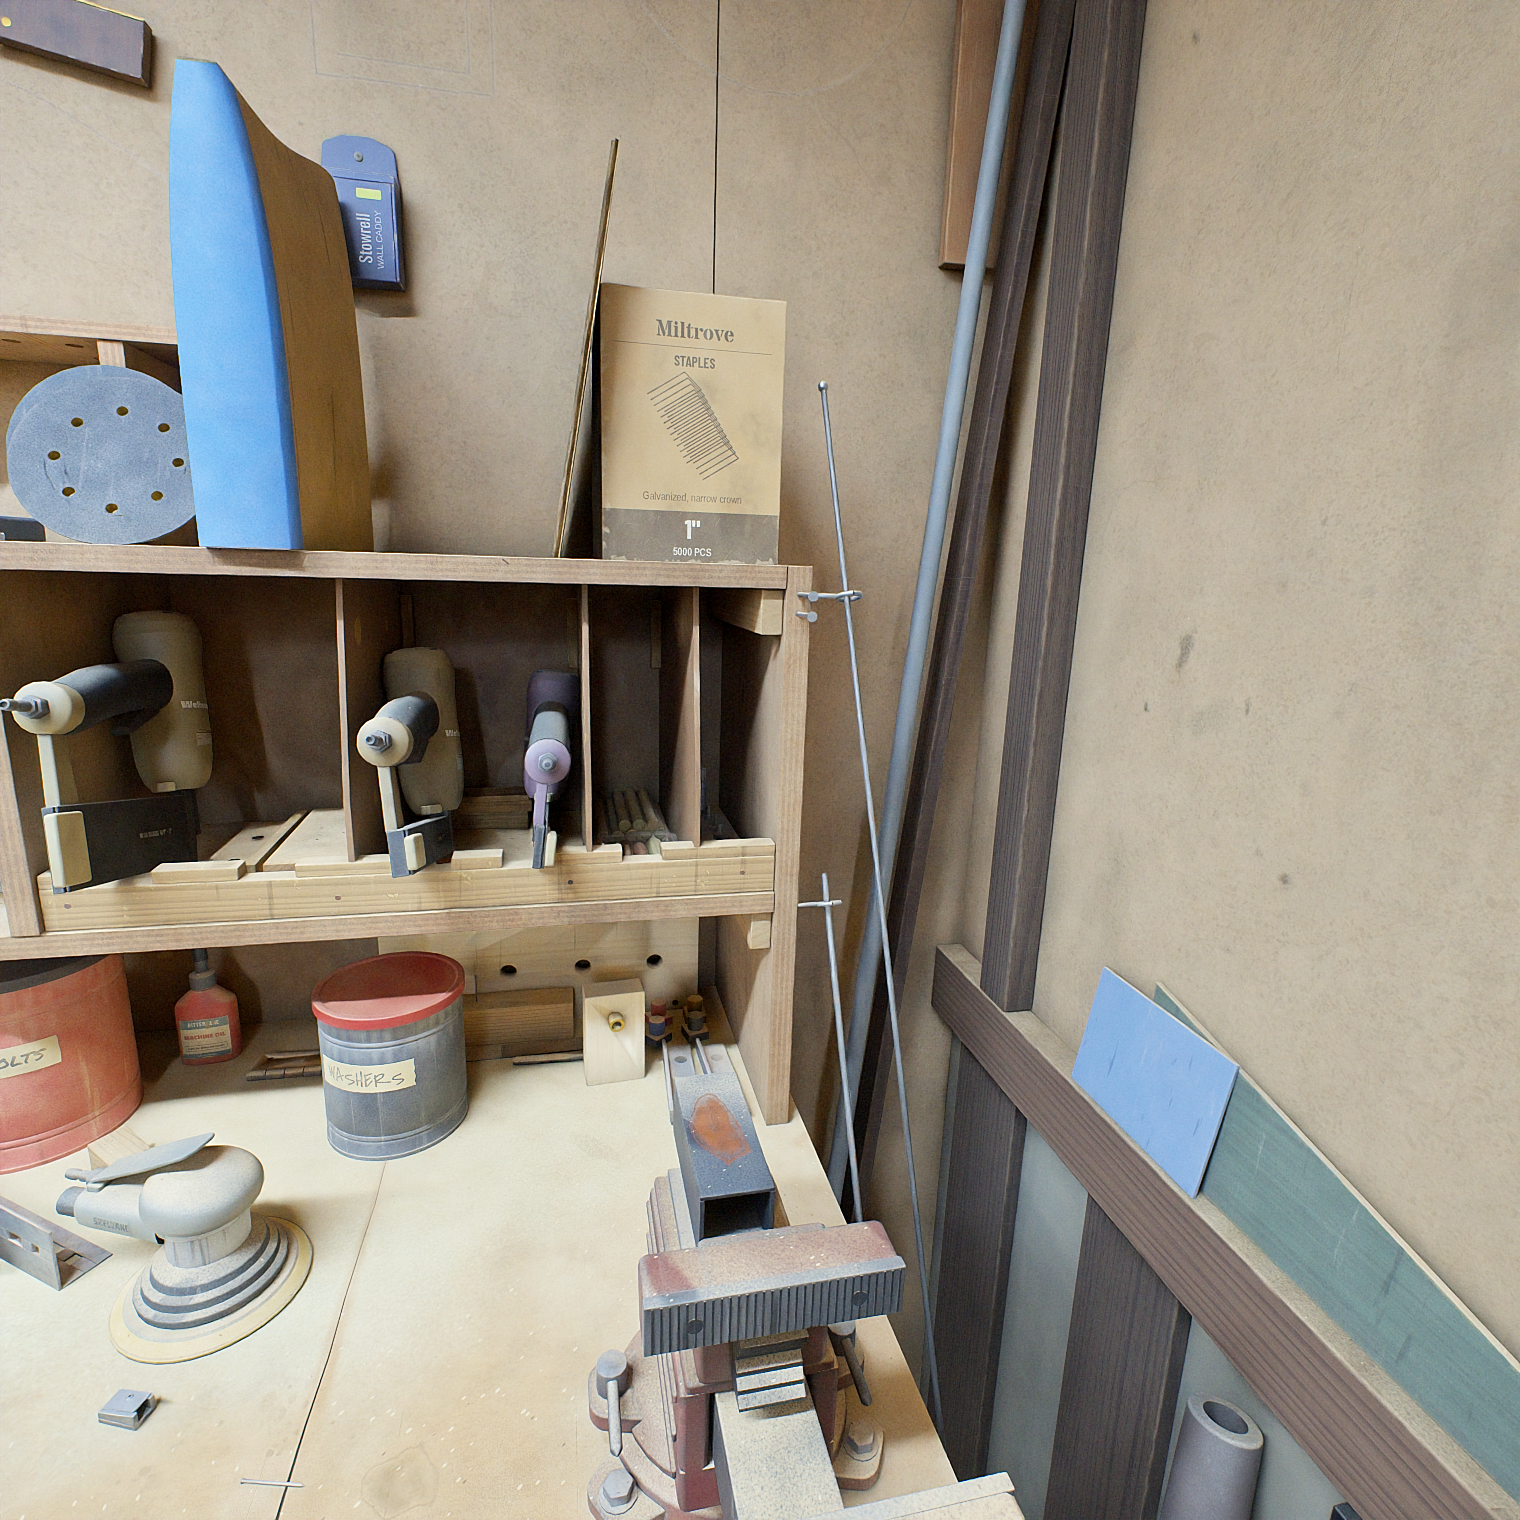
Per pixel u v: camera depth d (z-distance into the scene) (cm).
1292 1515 62.7
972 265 86.6
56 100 73.9
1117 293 79.5
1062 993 90.7
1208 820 69.5
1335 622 57.8
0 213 74.8
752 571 67.5
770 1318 39.1
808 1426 41.2
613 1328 58.2
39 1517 45.8
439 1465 49.1
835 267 91.3
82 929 62.9
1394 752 53.8
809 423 94.4
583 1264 63.4
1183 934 72.6
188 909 64.2
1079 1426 85.9
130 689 65.5
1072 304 80.2
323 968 94.9
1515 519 46.7
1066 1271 91.0
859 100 88.1
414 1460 49.3
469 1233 66.0
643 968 98.2
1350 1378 53.6
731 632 91.4
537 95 81.7
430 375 85.1
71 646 66.5
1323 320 58.2
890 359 94.8
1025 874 92.2
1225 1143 66.6
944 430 89.0
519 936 94.0
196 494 57.1
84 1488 47.3
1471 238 48.7
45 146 74.5
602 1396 49.7
